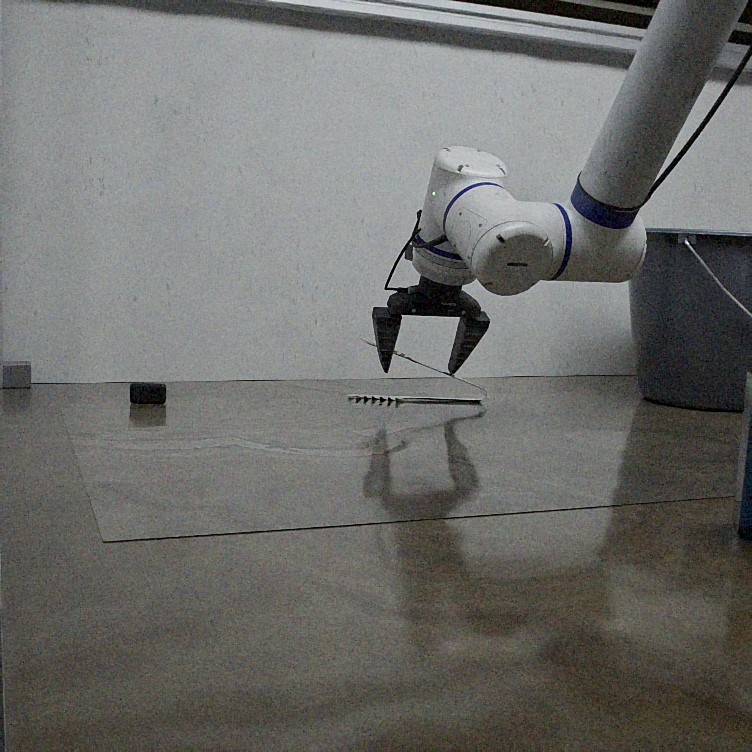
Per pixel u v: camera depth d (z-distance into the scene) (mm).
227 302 1567
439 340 1719
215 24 1492
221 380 1583
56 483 915
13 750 445
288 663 553
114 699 500
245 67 1519
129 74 1460
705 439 1258
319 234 1607
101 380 1514
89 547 737
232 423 1234
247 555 736
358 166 1612
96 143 1456
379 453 1099
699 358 1455
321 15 1553
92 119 1449
